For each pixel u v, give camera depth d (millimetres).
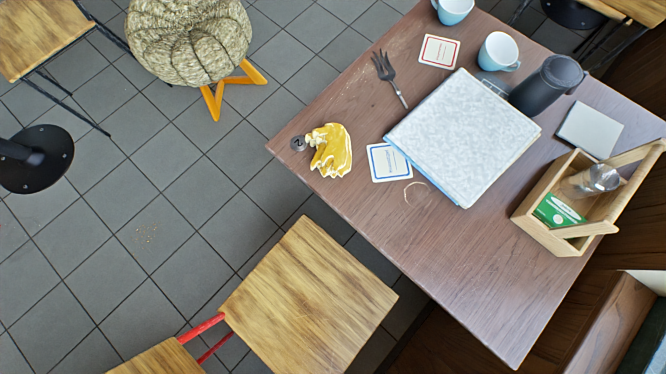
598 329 492
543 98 566
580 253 494
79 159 1438
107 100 1538
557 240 506
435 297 528
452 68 672
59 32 1080
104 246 1309
